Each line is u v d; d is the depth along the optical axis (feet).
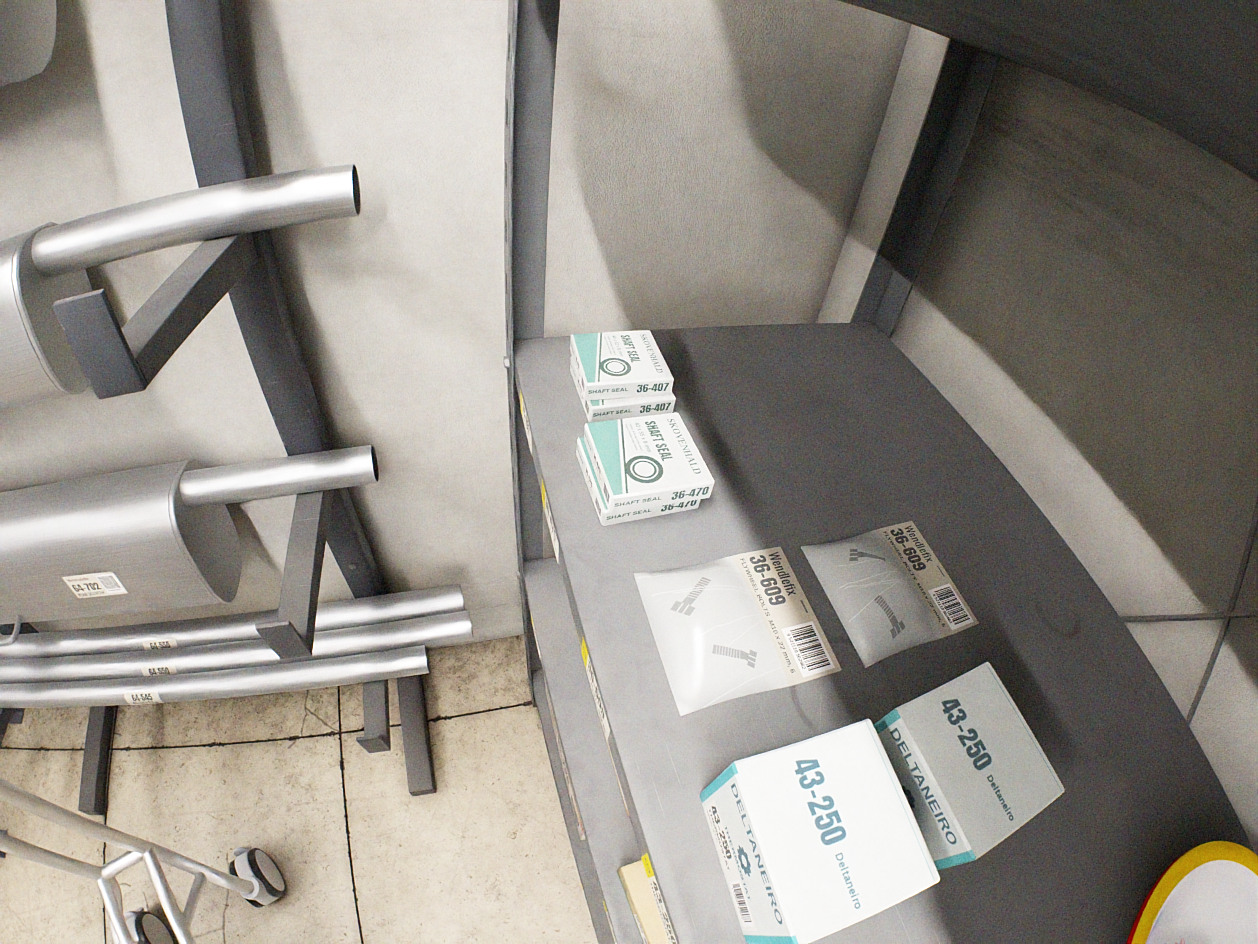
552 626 2.440
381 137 1.570
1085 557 1.464
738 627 1.093
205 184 1.280
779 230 2.281
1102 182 1.199
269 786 3.060
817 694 1.055
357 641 2.653
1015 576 1.317
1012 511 1.490
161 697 2.231
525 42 1.140
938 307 1.951
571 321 2.338
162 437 2.044
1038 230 1.459
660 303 2.400
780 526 1.354
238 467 1.965
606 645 1.088
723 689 1.029
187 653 2.395
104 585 1.802
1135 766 0.938
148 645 2.399
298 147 1.491
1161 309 1.122
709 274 2.357
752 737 0.984
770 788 0.713
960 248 1.788
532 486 2.310
